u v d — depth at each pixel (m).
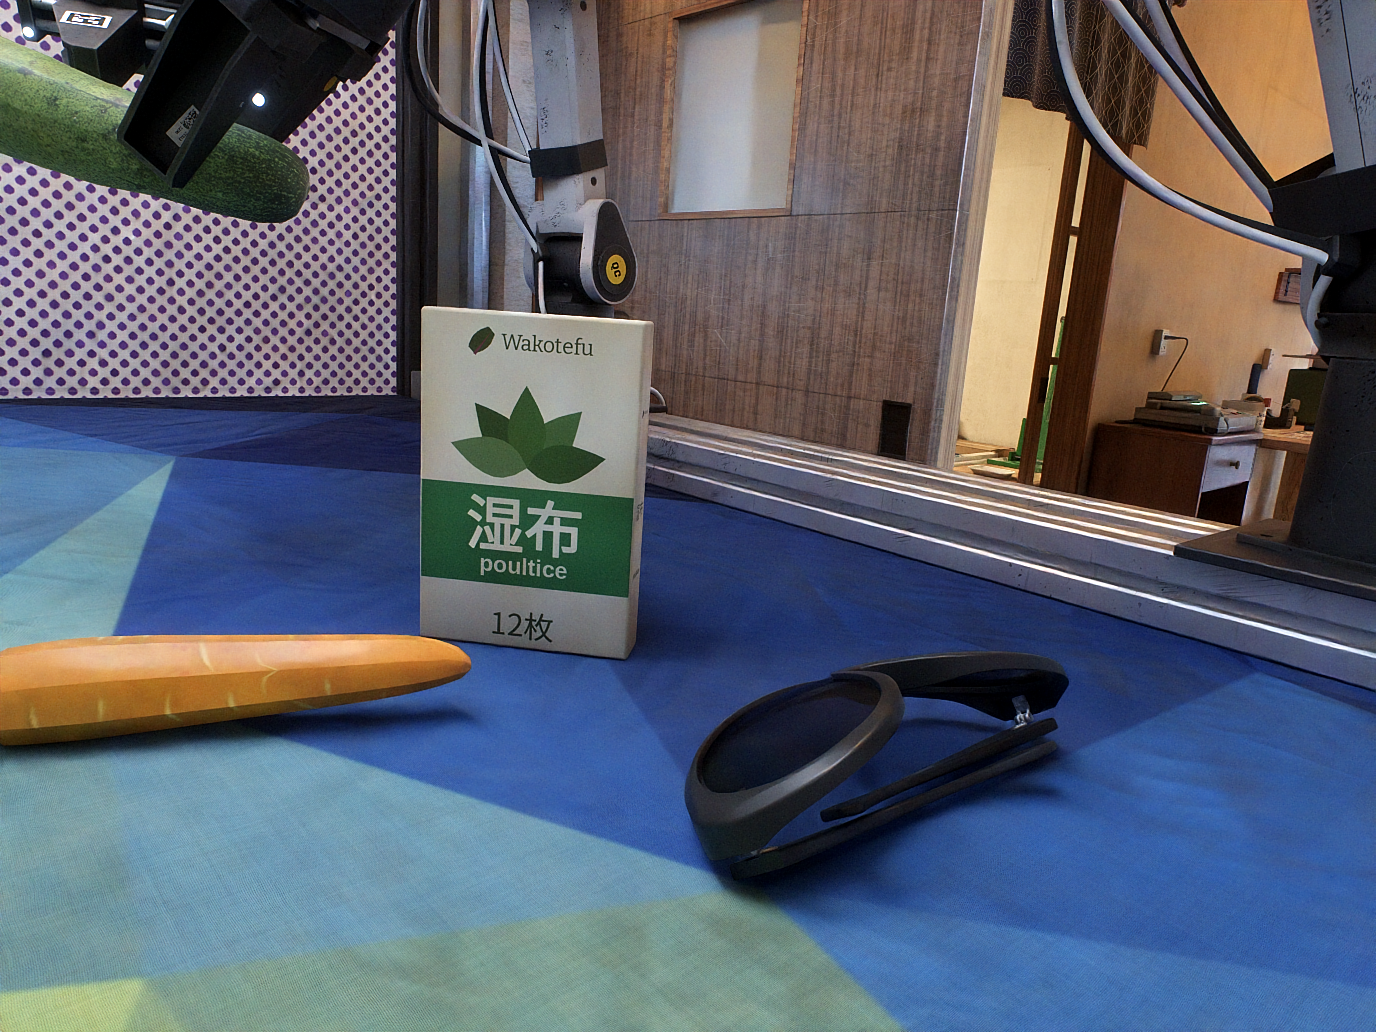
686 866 0.241
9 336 0.974
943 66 1.266
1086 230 2.952
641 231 1.762
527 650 0.381
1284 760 0.327
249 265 1.111
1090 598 0.486
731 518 0.649
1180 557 0.442
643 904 0.225
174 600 0.411
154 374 1.069
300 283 1.153
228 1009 0.184
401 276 1.220
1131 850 0.263
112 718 0.275
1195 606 0.450
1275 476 4.413
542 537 0.370
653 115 1.706
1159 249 3.106
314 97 0.429
